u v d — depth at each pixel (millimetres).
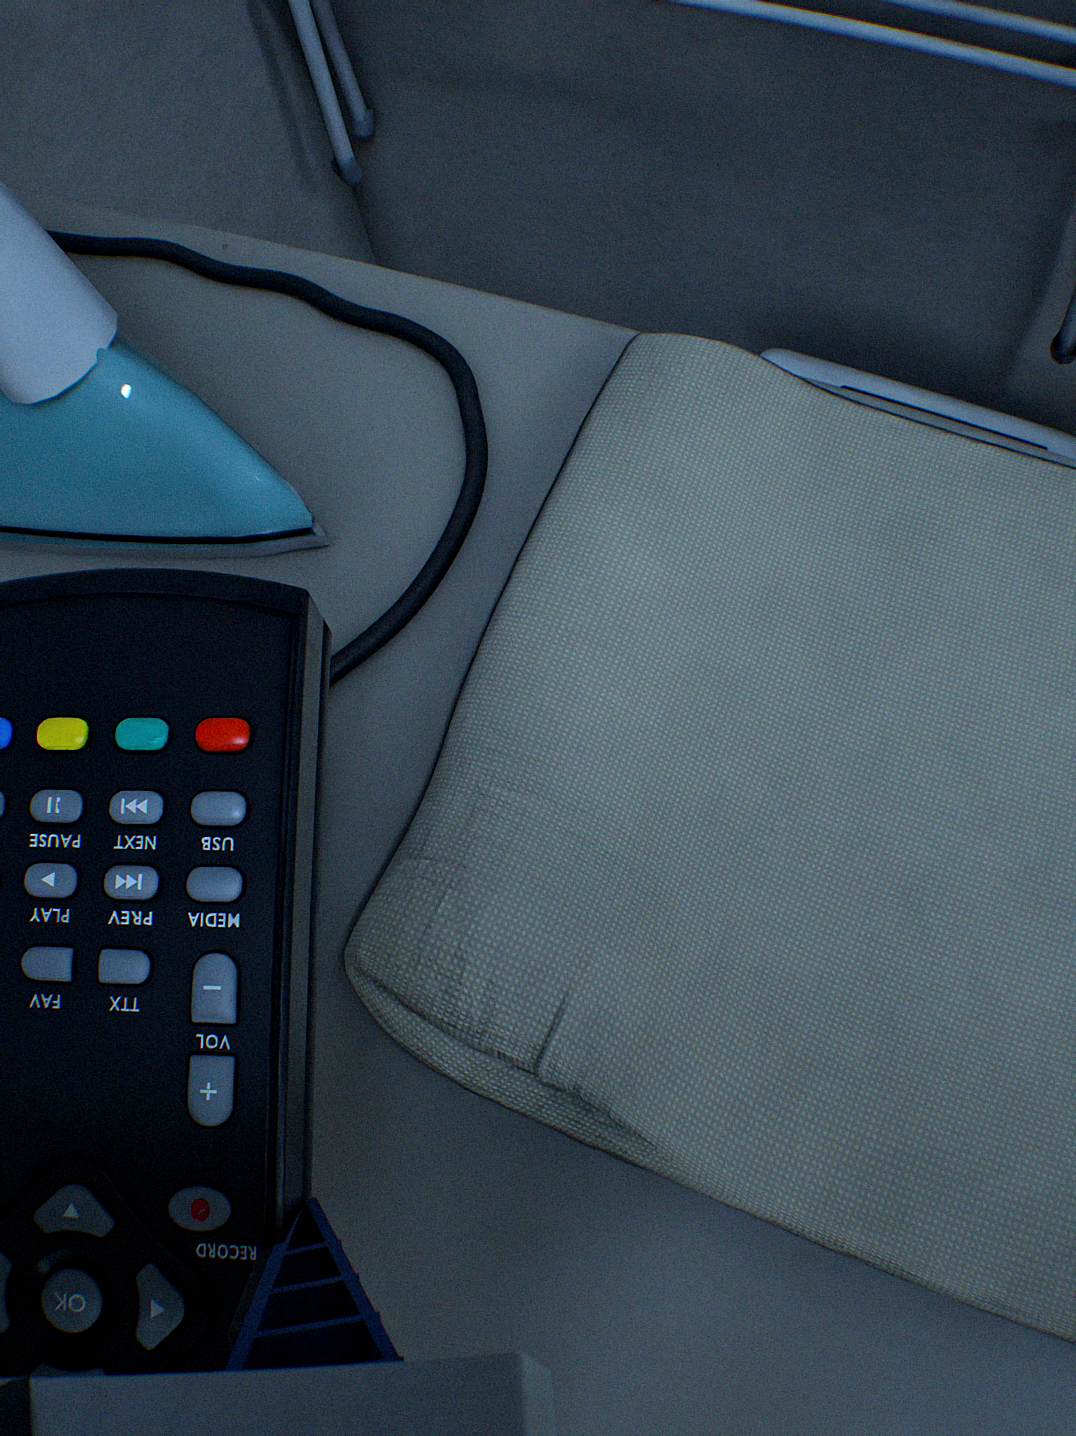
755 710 303
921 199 730
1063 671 299
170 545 350
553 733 288
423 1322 263
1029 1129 254
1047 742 292
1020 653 302
